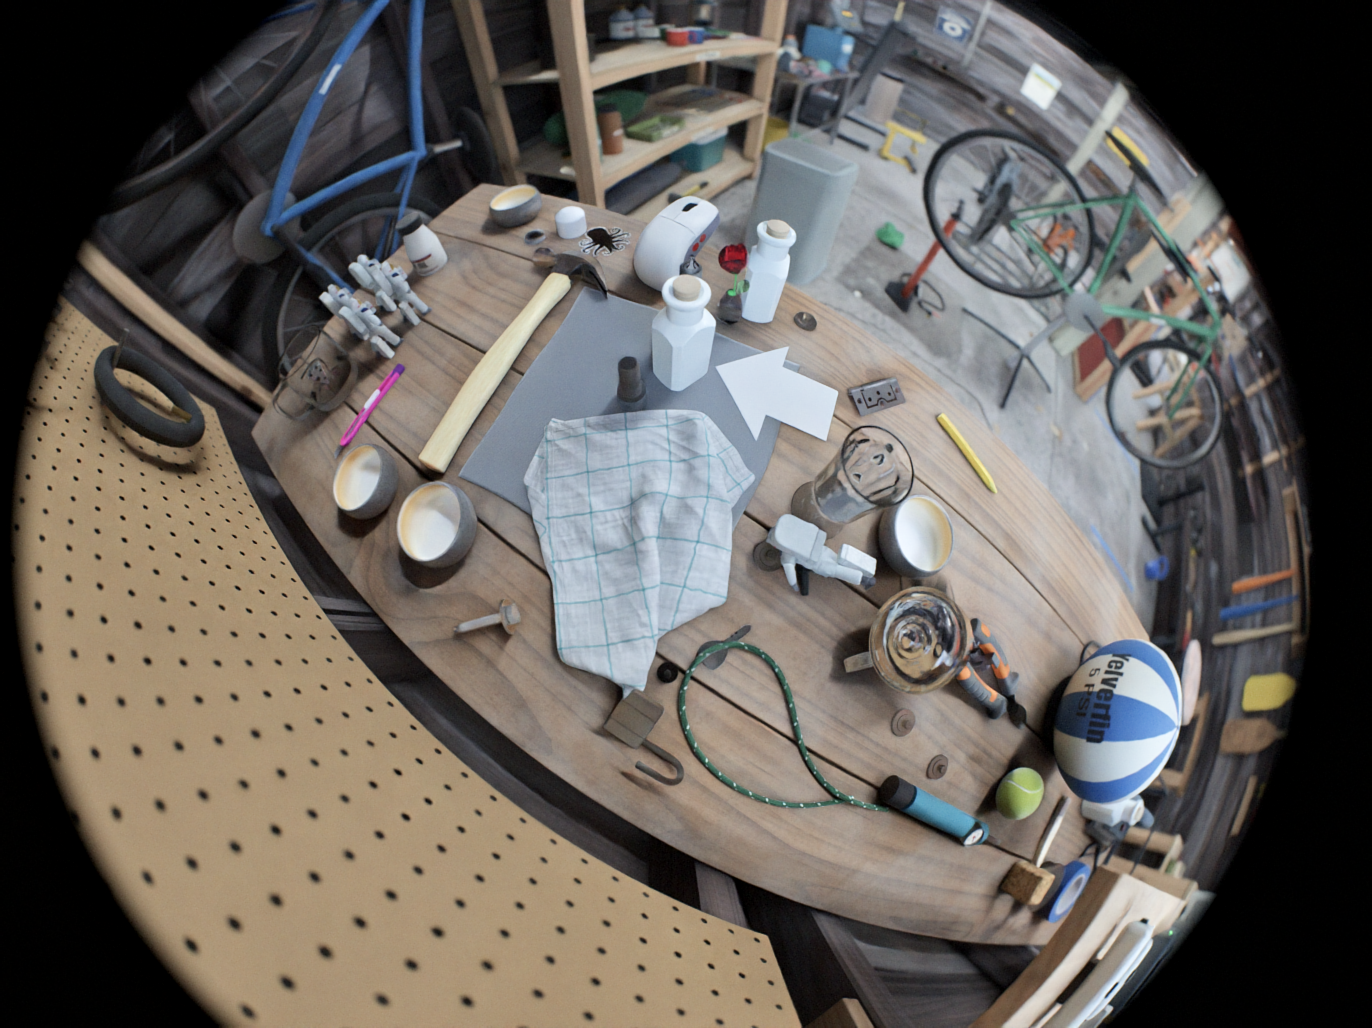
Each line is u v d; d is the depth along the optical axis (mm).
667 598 347
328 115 364
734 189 1688
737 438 391
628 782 328
